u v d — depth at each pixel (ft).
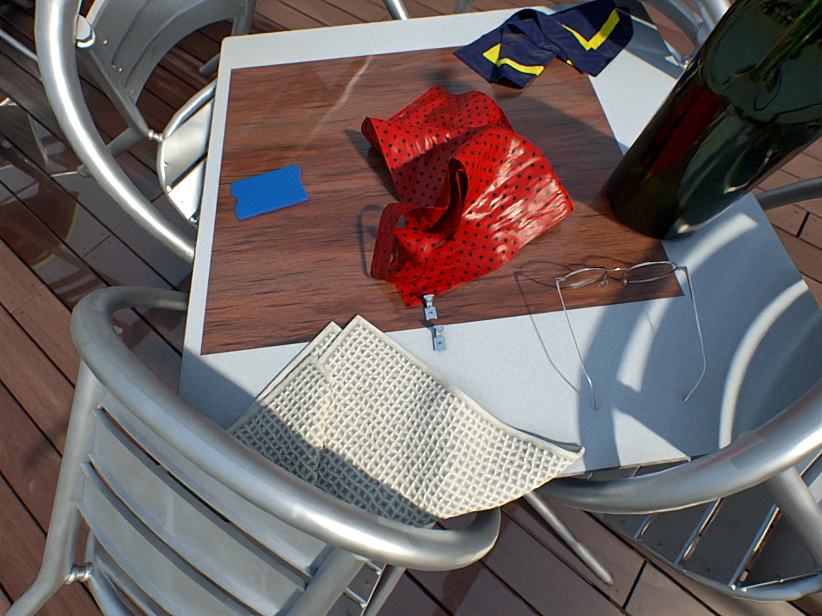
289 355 1.223
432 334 1.241
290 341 1.239
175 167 2.148
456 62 1.754
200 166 2.234
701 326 1.233
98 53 1.273
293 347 1.233
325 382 1.133
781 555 1.407
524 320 1.253
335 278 1.326
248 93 1.701
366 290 1.306
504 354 1.210
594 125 1.583
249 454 0.791
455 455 1.026
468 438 1.047
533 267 1.327
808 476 0.957
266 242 1.390
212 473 0.765
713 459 0.862
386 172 1.507
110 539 1.113
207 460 0.763
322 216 1.430
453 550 0.917
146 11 1.446
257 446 1.074
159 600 1.034
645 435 1.106
